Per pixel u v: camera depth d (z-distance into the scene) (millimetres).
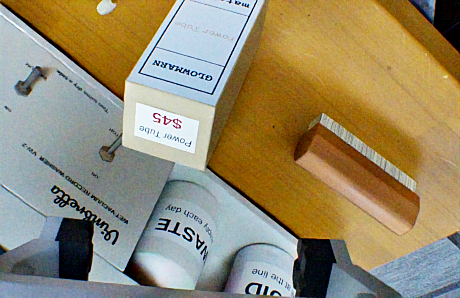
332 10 446
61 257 208
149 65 376
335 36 459
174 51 386
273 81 500
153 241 516
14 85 475
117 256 467
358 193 487
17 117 465
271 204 590
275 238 581
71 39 526
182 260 512
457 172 509
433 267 1901
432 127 487
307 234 604
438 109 475
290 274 576
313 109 507
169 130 380
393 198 495
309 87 495
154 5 483
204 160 389
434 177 518
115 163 501
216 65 383
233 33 405
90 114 507
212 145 394
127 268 516
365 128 505
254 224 576
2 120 457
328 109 503
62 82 503
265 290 553
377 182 493
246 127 538
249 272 566
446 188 522
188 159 392
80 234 211
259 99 515
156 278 502
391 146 510
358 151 500
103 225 471
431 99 471
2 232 421
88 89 516
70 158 478
